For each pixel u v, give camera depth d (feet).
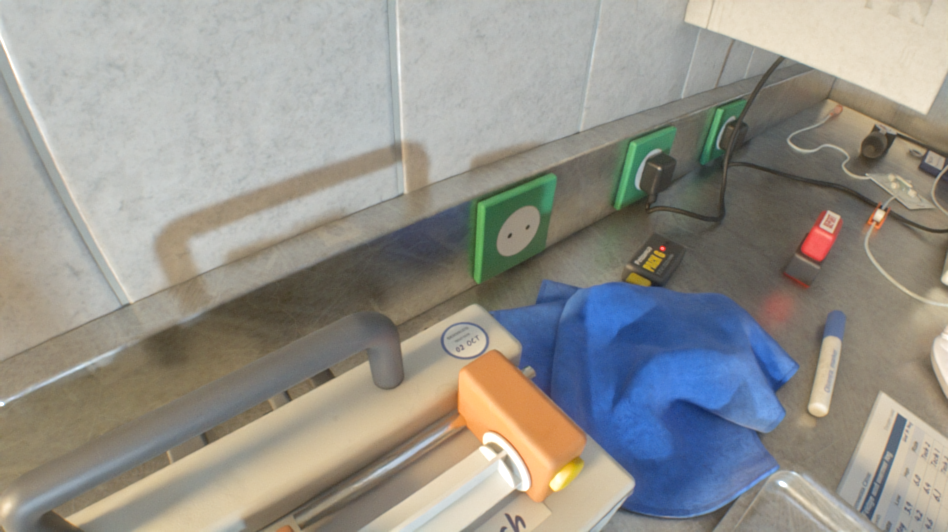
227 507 0.553
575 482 0.687
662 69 1.605
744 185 1.954
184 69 0.676
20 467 0.691
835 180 2.084
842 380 1.148
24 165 0.577
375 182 1.074
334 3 0.780
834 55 1.176
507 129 1.263
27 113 0.550
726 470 0.943
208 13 0.654
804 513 0.859
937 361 1.141
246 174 0.853
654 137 1.547
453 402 0.748
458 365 0.764
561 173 1.348
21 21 0.482
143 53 0.621
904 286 1.477
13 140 0.549
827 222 1.373
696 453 0.975
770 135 2.437
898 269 1.555
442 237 1.163
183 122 0.721
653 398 1.019
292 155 0.898
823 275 1.501
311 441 0.642
